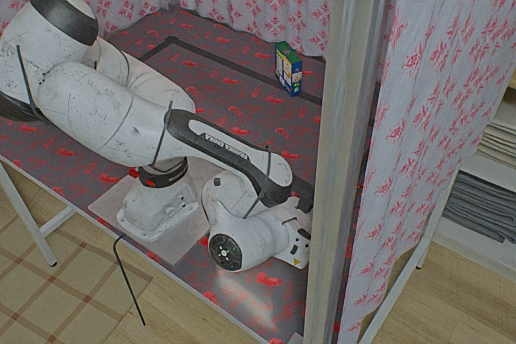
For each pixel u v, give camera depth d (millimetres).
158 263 1182
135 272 2080
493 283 1991
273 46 1828
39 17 705
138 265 2110
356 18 432
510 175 1731
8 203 2388
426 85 634
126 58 946
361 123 536
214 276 1150
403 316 1904
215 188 861
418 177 927
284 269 1156
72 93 682
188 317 1933
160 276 2067
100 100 699
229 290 1123
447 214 2064
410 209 1010
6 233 2255
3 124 1568
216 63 1765
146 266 2104
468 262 2061
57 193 1354
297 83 1582
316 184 609
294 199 1048
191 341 1866
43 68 716
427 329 1866
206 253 1195
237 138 798
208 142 754
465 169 1769
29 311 1980
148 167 1168
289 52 1562
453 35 616
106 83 714
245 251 812
